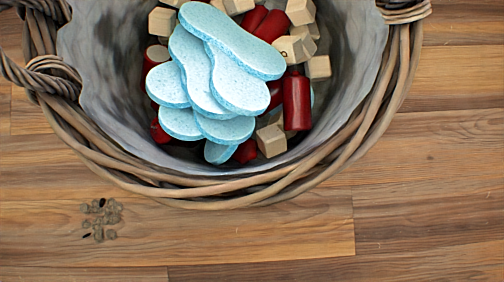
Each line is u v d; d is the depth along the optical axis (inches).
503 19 38.08
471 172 36.61
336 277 35.78
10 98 37.63
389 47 22.92
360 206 36.40
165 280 35.86
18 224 36.41
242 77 28.07
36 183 36.79
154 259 36.05
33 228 36.37
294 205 36.45
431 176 36.61
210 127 27.93
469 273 35.67
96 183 36.76
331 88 34.53
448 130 37.01
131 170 20.43
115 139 22.04
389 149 36.88
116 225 36.37
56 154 37.05
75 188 36.73
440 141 36.92
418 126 37.07
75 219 36.44
